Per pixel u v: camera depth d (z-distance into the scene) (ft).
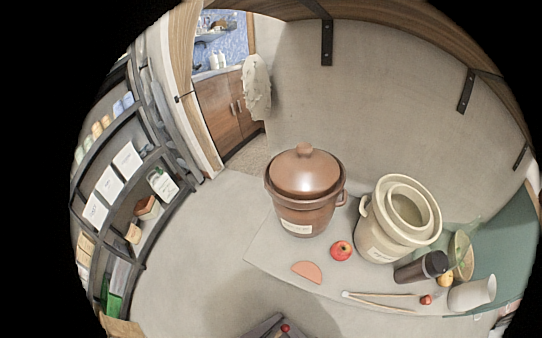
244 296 1.998
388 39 0.432
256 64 0.810
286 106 1.347
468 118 0.515
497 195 0.642
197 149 2.835
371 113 1.080
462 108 0.492
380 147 1.317
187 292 1.862
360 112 1.121
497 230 0.676
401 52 0.481
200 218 2.922
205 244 2.537
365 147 1.400
